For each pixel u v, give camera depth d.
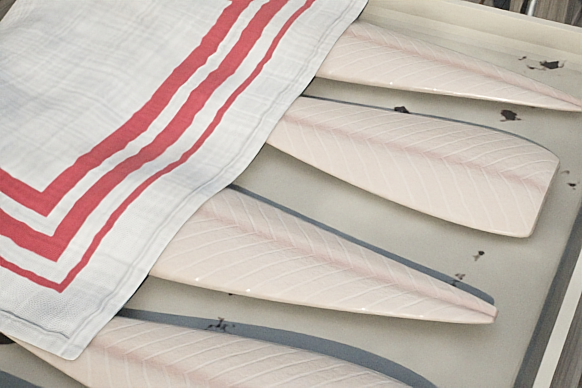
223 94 0.542
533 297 0.453
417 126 0.523
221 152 0.516
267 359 0.408
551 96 0.554
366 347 0.432
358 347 0.432
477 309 0.435
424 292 0.442
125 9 0.592
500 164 0.497
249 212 0.477
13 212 0.473
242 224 0.470
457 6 0.603
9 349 0.432
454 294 0.440
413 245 0.478
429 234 0.483
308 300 0.441
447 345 0.433
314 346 0.432
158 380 0.404
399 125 0.524
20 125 0.510
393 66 0.566
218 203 0.480
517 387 0.414
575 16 1.780
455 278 0.462
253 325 0.441
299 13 0.595
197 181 0.492
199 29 0.587
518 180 0.490
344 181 0.512
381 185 0.498
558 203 0.500
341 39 0.582
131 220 0.466
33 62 0.553
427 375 0.421
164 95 0.545
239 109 0.534
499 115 0.553
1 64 0.546
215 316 0.445
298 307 0.449
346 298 0.440
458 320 0.430
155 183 0.485
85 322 0.429
